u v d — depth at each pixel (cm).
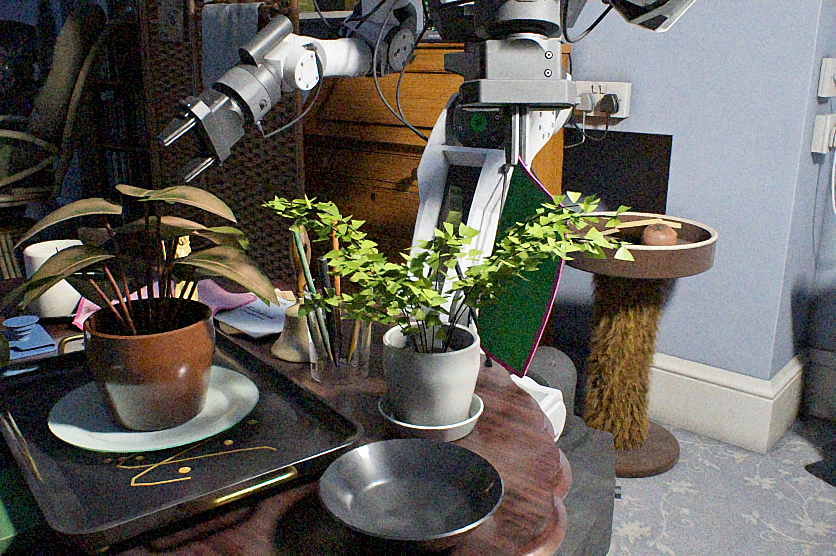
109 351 66.1
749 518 169.8
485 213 122.8
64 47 294.4
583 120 207.8
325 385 85.3
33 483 59.2
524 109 79.1
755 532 164.8
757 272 190.6
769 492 179.8
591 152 248.4
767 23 177.5
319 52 133.6
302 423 72.3
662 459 189.9
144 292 108.5
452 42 212.8
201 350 69.4
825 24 175.0
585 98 205.1
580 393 231.6
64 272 64.1
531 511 62.1
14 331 94.4
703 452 197.7
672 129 197.1
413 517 60.2
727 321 198.1
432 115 199.4
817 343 215.4
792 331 203.8
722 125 188.8
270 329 100.4
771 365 193.7
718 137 190.0
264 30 122.6
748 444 198.9
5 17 434.3
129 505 59.1
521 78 78.0
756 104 182.7
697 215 197.5
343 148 237.5
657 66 196.2
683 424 209.7
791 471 188.9
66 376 82.5
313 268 234.9
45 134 300.4
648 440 199.1
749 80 182.6
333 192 222.2
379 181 209.5
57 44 294.1
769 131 182.0
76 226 425.7
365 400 81.7
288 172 203.3
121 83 367.4
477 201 120.2
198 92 217.8
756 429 196.7
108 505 59.1
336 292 88.2
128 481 62.4
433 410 71.9
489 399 82.1
